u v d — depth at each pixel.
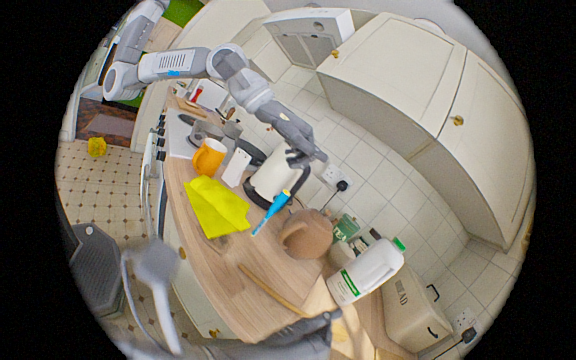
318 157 0.228
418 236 0.468
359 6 0.393
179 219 0.198
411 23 0.203
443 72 0.201
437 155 0.289
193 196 0.264
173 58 0.109
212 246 0.211
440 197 0.427
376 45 0.318
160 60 0.100
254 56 0.636
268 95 0.188
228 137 0.777
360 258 0.281
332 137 0.696
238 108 1.079
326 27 0.334
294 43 0.556
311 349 0.066
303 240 0.291
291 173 0.426
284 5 0.666
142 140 0.946
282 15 0.388
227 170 0.398
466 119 0.181
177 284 0.395
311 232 0.293
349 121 0.656
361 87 0.351
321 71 0.415
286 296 0.217
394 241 0.250
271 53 0.682
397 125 0.372
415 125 0.292
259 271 0.235
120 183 0.599
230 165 0.393
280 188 0.434
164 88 0.819
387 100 0.314
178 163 0.301
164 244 0.053
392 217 0.541
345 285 0.270
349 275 0.277
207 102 1.006
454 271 0.289
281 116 0.201
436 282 0.353
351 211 0.634
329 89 0.507
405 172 0.523
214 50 0.123
